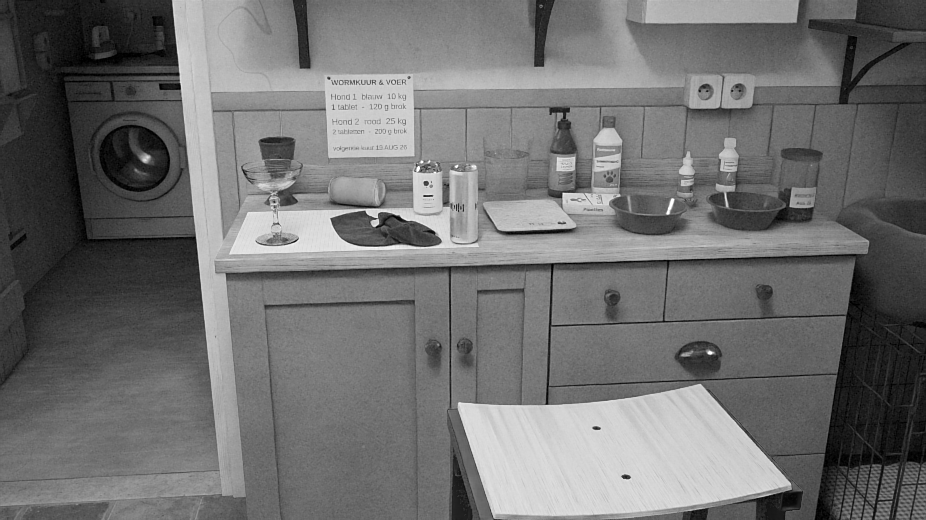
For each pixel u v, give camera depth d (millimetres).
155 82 4356
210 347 2306
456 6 2098
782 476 1173
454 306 1808
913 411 1872
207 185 2155
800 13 2190
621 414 1363
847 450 2622
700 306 1867
